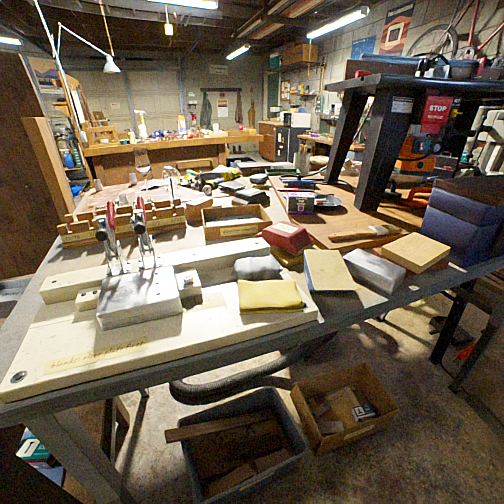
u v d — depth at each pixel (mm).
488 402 1169
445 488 894
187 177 1045
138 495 875
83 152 2481
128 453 993
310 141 4783
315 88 4644
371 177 706
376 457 988
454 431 1062
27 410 278
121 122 5908
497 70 791
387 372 1340
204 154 3034
